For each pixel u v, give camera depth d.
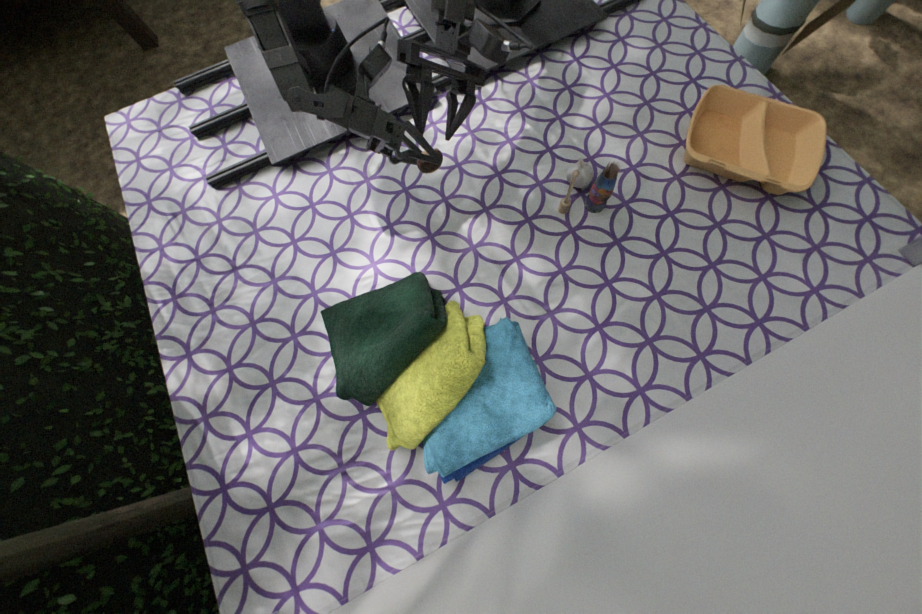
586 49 0.752
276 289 0.616
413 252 0.625
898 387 0.265
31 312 0.862
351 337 0.540
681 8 0.775
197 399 0.564
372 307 0.550
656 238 0.612
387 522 0.499
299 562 0.489
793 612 0.147
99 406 0.896
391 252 0.627
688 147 0.613
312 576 0.484
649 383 0.540
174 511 0.789
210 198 0.681
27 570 0.551
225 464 0.533
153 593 0.807
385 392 0.523
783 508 0.208
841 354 0.386
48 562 0.576
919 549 0.144
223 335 0.595
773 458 0.263
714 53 0.732
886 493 0.179
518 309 0.585
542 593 0.255
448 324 0.521
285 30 0.425
